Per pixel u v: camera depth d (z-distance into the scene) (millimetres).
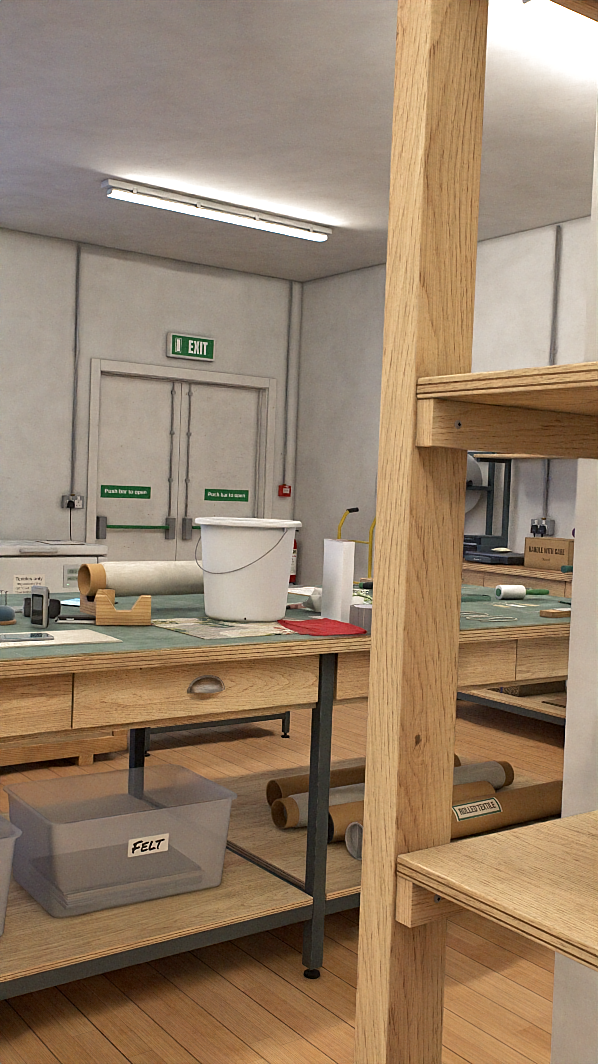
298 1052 2406
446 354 919
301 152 5151
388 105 4485
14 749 4545
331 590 3010
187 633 2629
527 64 4013
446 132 905
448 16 899
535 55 3930
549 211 6042
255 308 8142
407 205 908
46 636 2435
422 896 911
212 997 2646
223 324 7983
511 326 6588
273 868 2973
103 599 2728
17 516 7124
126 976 2741
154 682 2441
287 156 5221
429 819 938
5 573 6397
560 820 1032
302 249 7226
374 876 937
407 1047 938
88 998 2619
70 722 2324
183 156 5287
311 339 8278
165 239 7091
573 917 795
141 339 7590
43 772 4605
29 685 2264
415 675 919
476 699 5833
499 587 3830
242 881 2837
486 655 3078
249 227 6673
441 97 899
